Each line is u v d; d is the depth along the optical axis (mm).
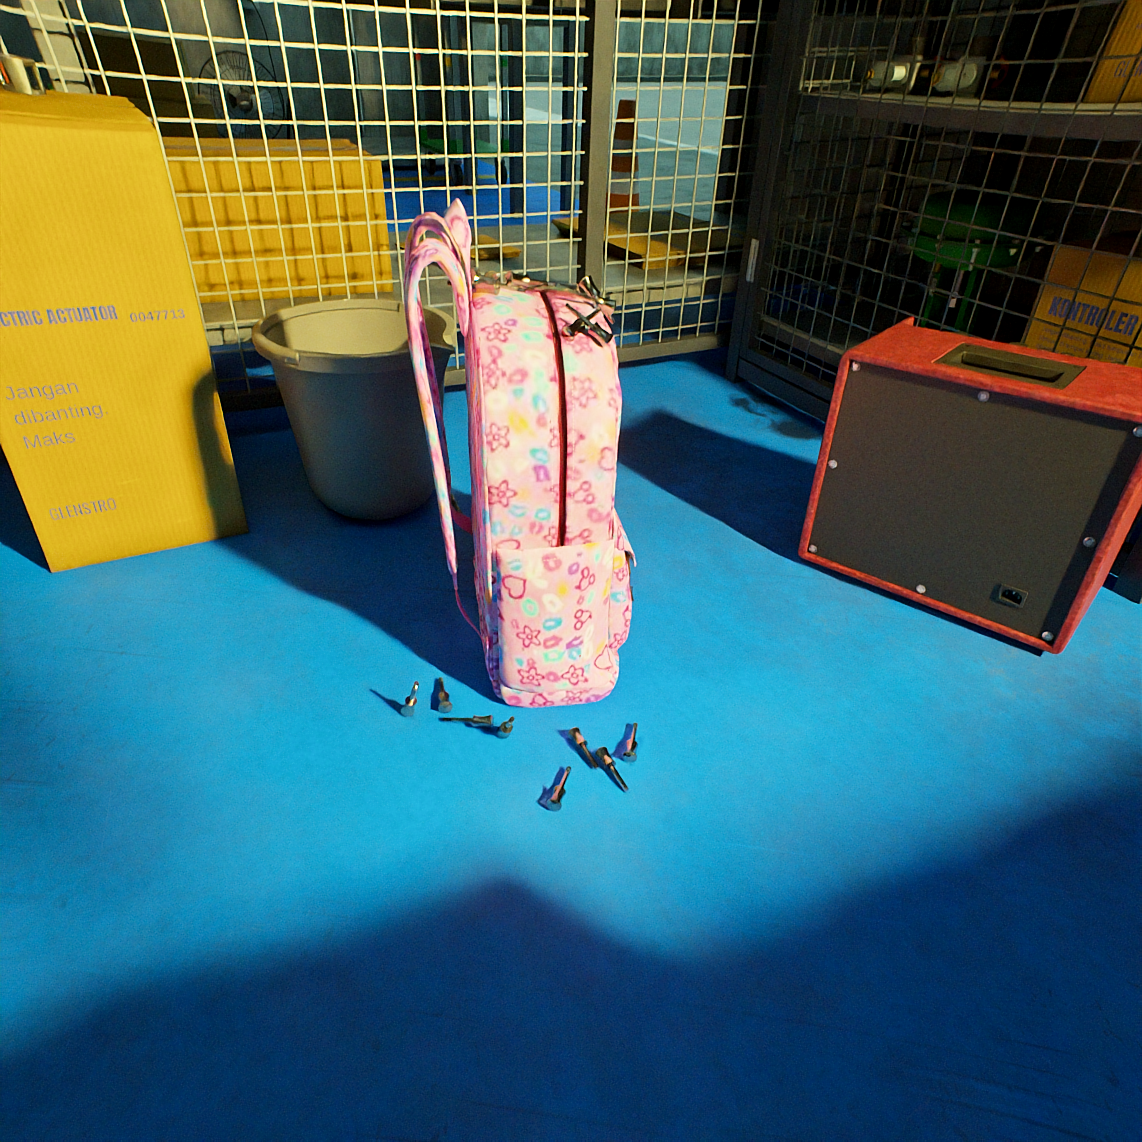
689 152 5376
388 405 1179
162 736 927
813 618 1147
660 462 1557
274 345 1135
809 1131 618
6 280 1004
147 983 696
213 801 852
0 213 975
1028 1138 628
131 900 758
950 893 787
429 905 757
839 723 973
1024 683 1045
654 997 693
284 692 990
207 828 824
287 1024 669
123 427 1137
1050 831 853
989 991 711
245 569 1210
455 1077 638
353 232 1652
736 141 2474
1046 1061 670
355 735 933
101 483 1159
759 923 752
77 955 716
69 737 923
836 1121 624
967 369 1026
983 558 1085
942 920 763
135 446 1156
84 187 996
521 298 885
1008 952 741
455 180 4005
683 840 824
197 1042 658
